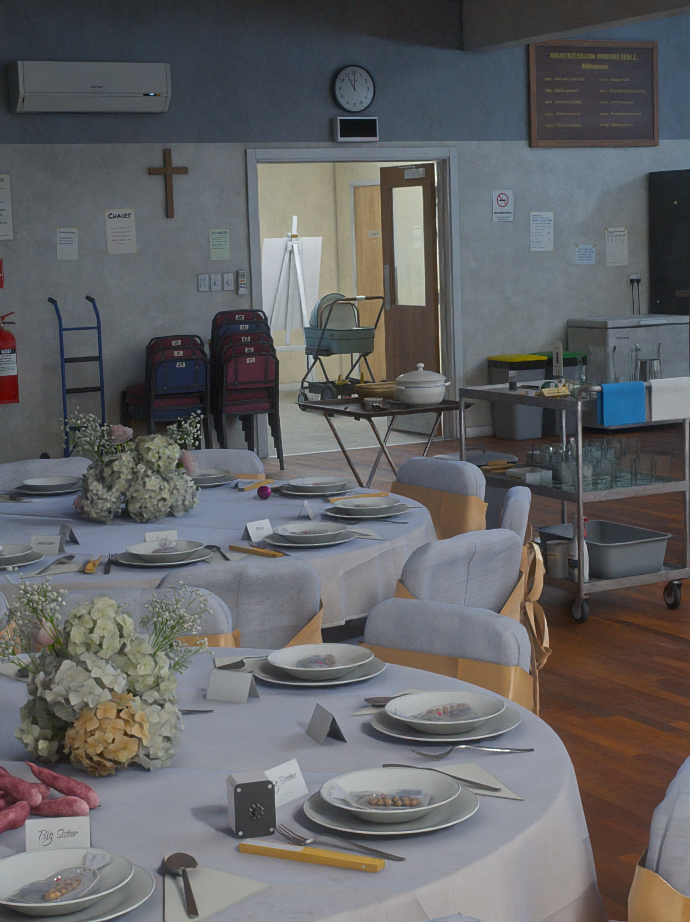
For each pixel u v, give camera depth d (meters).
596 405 6.877
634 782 5.004
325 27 12.441
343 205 17.681
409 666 3.645
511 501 5.005
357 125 12.557
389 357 13.927
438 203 13.169
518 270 13.404
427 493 5.903
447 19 12.899
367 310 17.474
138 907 2.212
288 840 2.422
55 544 4.719
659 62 13.832
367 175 17.196
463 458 7.625
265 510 5.355
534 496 10.338
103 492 5.149
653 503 9.935
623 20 11.363
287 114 12.369
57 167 11.624
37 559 4.566
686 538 7.159
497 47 12.809
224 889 2.256
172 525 5.135
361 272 17.512
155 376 11.401
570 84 13.434
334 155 12.556
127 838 2.468
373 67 12.651
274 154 12.335
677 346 13.431
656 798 4.859
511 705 3.086
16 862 2.287
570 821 2.568
